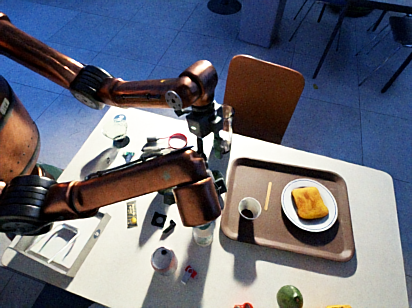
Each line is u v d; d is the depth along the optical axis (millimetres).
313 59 2495
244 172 893
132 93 592
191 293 680
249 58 1163
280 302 625
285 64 2440
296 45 2626
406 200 1644
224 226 768
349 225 774
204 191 401
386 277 710
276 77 1169
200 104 585
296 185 849
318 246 752
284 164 896
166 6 3048
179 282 694
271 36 2455
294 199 811
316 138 1926
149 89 555
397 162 1813
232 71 1245
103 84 657
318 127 1989
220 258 732
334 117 2054
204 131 625
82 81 665
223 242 758
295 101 1205
